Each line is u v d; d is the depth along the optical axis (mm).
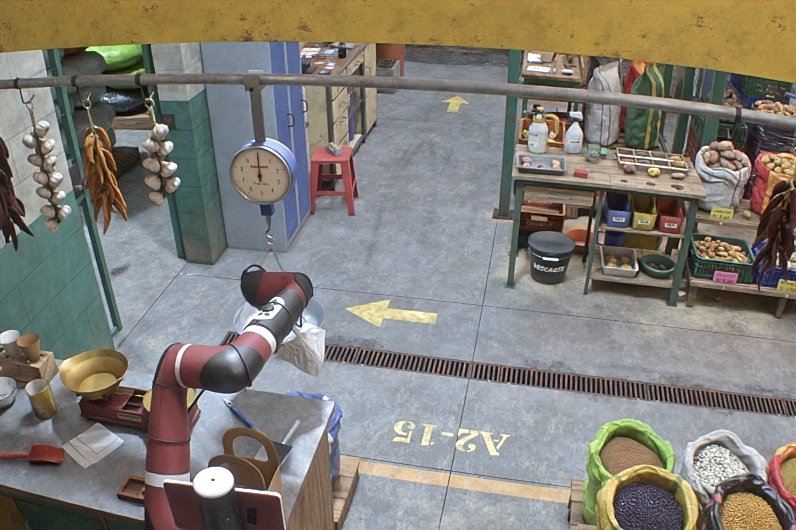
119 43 1956
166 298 4675
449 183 5905
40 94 2933
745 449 2530
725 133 5365
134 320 4486
